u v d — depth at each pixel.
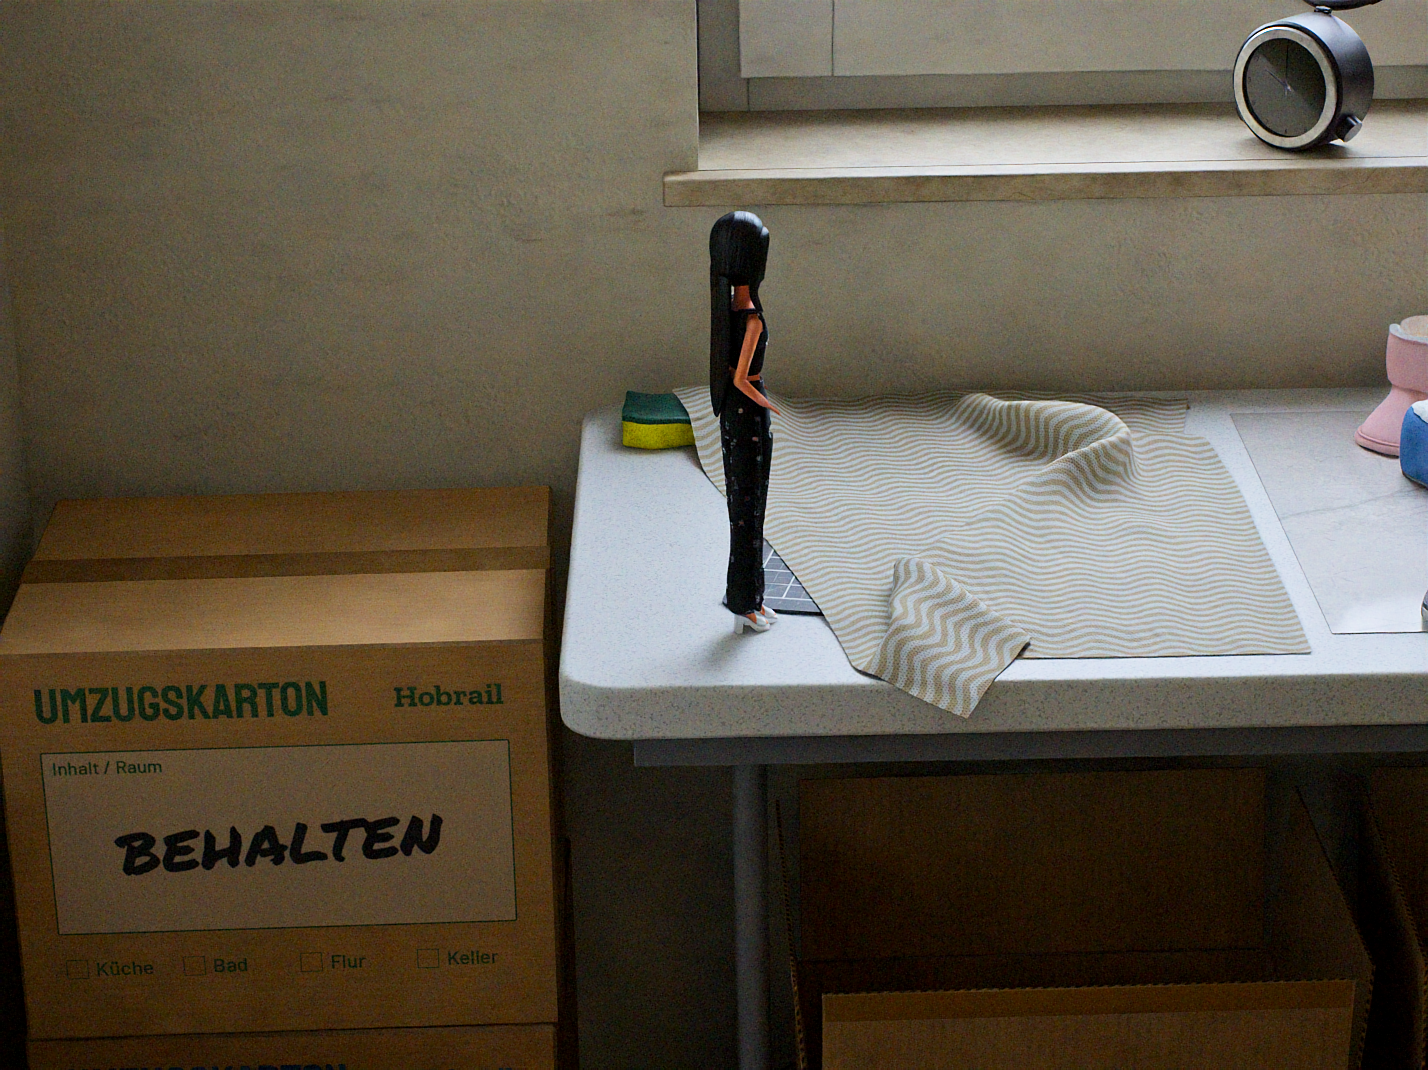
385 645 2.491
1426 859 2.755
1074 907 2.762
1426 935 2.773
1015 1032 2.416
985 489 2.545
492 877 2.563
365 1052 2.612
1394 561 2.392
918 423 2.692
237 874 2.554
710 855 2.970
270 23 2.694
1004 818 2.746
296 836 2.544
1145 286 2.781
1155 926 2.767
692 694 2.209
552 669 2.635
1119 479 2.536
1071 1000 2.403
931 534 2.450
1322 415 2.693
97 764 2.516
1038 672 2.219
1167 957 2.772
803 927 2.760
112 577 2.626
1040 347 2.800
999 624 2.261
